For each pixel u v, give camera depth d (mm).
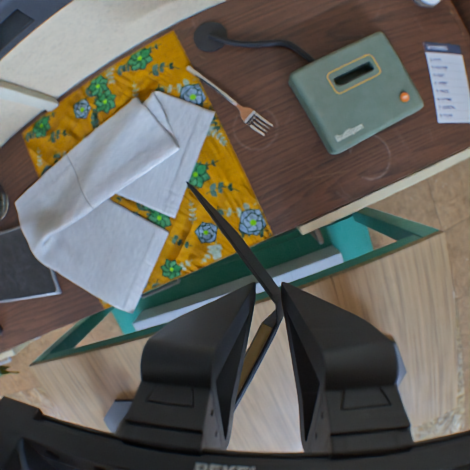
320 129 428
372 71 390
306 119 460
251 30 433
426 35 402
